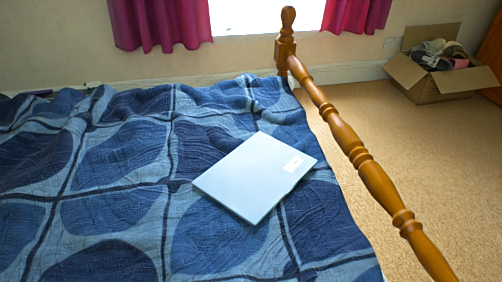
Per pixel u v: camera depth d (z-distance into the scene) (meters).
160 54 2.211
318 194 1.036
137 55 2.179
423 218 1.684
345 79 2.660
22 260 0.846
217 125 1.284
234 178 1.059
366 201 1.758
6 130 1.217
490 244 1.580
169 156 1.146
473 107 2.471
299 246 0.903
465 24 2.626
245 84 1.484
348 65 2.596
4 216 0.931
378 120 2.310
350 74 2.641
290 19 1.446
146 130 1.246
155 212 0.951
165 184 1.048
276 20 2.395
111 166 1.117
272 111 1.387
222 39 2.229
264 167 1.100
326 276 0.835
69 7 1.917
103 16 1.987
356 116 2.337
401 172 1.930
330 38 2.428
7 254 0.859
